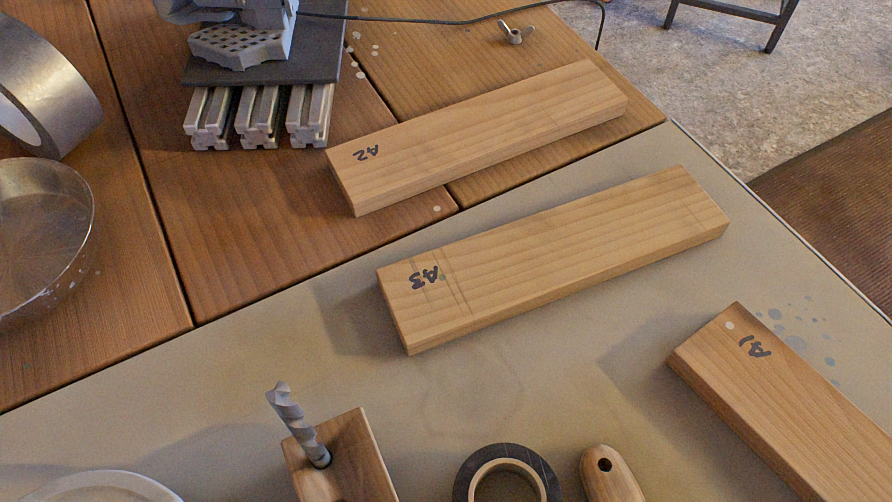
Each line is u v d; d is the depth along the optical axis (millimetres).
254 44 514
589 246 431
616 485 342
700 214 447
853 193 1671
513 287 412
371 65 577
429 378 395
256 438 373
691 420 378
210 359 404
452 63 578
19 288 423
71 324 420
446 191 487
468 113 511
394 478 359
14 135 498
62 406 386
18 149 518
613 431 374
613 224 442
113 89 562
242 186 491
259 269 445
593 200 455
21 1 645
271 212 475
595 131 524
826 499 332
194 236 463
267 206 479
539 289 411
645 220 444
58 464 365
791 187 1685
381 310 424
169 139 523
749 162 1747
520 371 397
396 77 567
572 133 520
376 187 464
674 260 447
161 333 415
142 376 397
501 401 386
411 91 555
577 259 425
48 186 469
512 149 497
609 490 340
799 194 1670
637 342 409
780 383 371
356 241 459
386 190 463
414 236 461
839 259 1545
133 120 537
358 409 347
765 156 1761
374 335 413
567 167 500
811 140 1797
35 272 431
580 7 2187
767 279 436
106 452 369
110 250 456
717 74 1971
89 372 403
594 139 518
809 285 433
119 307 427
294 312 424
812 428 355
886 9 2176
